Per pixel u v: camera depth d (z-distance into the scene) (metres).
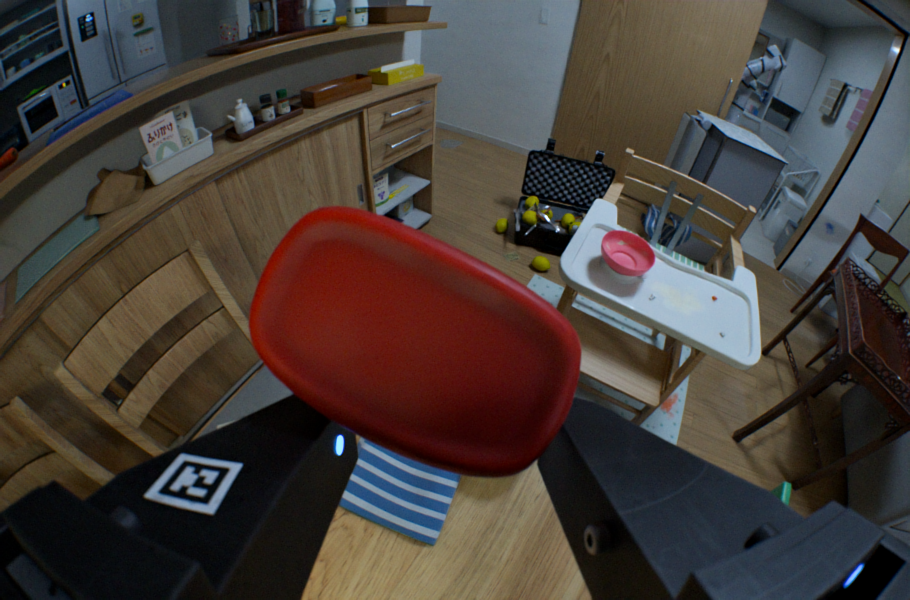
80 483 0.361
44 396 0.288
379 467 0.384
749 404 1.265
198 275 0.527
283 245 0.065
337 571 0.279
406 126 1.297
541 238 1.792
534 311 0.070
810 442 1.103
